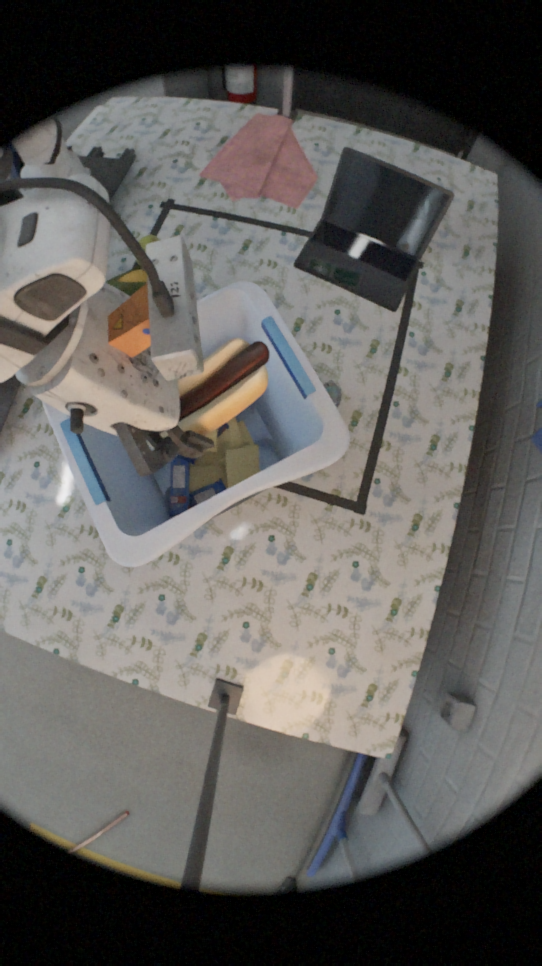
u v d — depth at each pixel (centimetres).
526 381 99.6
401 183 72.9
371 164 72.4
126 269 85.4
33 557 75.0
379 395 79.8
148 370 25.8
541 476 83.0
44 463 78.1
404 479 76.9
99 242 15.0
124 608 73.4
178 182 89.7
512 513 90.4
